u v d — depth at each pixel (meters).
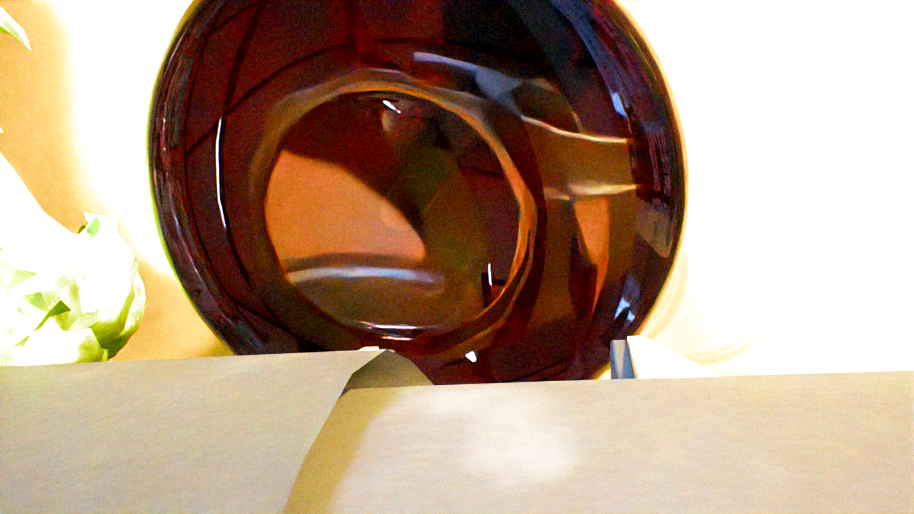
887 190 0.292
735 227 0.302
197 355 0.347
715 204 0.300
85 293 0.263
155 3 0.301
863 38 0.277
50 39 0.311
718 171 0.296
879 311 0.306
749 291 0.309
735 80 0.286
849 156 0.289
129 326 0.299
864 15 0.275
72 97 0.317
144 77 0.311
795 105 0.286
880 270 0.301
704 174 0.297
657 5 0.281
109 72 0.312
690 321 0.316
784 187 0.295
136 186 0.326
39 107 0.320
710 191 0.299
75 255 0.270
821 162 0.291
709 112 0.290
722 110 0.289
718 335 0.316
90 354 0.261
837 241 0.299
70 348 0.251
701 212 0.302
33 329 0.244
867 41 0.277
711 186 0.298
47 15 0.308
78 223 0.334
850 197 0.294
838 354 0.313
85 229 0.296
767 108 0.287
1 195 0.263
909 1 0.272
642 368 0.098
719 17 0.280
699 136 0.293
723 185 0.298
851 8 0.274
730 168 0.295
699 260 0.308
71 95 0.317
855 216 0.296
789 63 0.282
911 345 0.309
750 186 0.297
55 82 0.316
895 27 0.275
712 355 0.319
